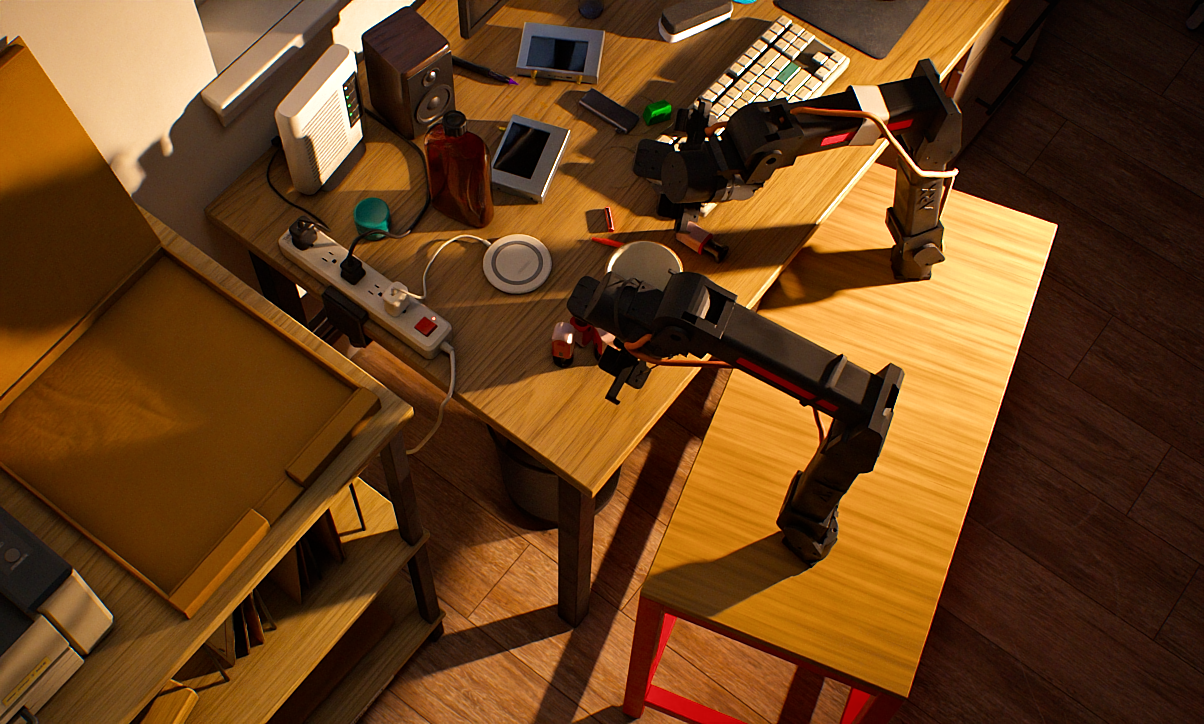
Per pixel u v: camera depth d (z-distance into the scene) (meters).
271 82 2.132
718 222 2.168
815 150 1.828
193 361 1.869
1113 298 2.979
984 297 2.235
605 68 2.291
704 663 2.629
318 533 2.152
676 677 2.617
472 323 2.086
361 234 2.035
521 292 2.102
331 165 2.162
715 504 2.077
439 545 2.721
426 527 2.736
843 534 2.060
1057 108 3.189
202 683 2.124
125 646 1.707
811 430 2.131
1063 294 2.981
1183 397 2.881
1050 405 2.869
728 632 2.021
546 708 2.589
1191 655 2.650
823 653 1.984
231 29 2.074
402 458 1.970
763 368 1.641
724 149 1.826
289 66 2.146
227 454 1.812
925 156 1.898
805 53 2.287
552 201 2.180
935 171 1.976
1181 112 3.189
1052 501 2.779
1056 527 2.756
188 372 1.862
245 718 2.102
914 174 1.968
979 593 2.696
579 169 2.206
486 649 2.635
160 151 2.030
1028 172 3.113
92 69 1.822
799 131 1.783
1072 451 2.826
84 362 1.866
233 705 2.110
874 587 2.026
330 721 2.473
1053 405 2.869
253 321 1.896
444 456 2.801
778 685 2.614
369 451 1.822
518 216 2.168
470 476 2.783
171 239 1.954
